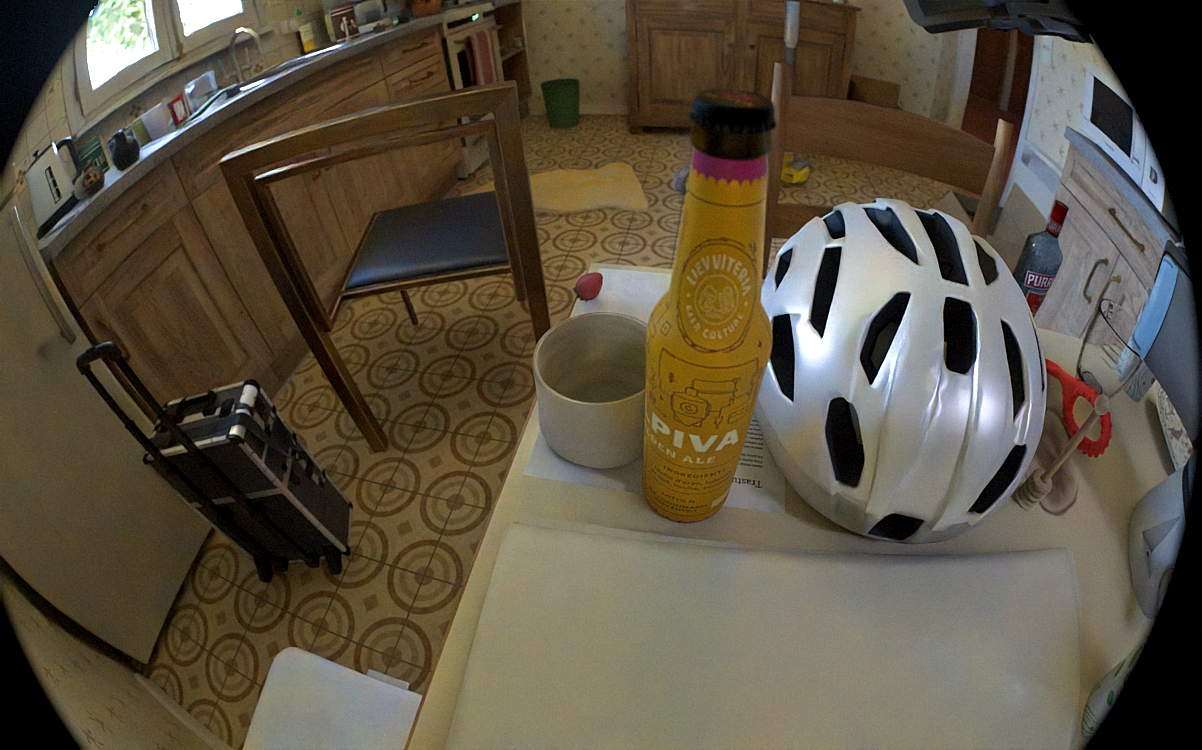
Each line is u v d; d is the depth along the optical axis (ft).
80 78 2.221
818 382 0.767
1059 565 0.667
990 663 0.589
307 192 4.519
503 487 1.024
